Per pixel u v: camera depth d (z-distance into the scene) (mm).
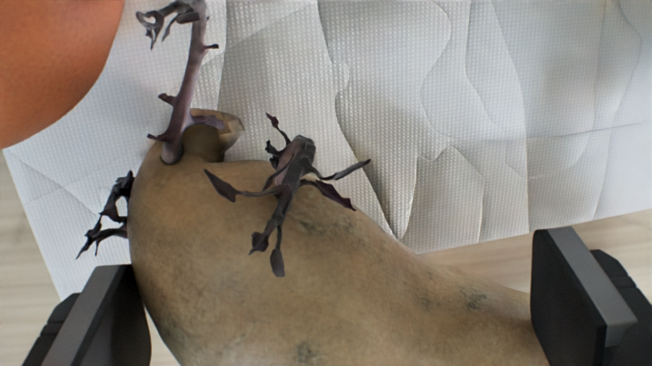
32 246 156
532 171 171
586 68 156
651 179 182
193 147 133
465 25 143
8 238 153
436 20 142
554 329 125
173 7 102
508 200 175
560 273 119
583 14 147
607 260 127
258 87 143
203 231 123
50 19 90
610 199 183
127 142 144
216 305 121
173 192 127
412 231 175
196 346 124
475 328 135
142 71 136
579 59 154
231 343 121
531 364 136
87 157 144
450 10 141
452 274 148
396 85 149
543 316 132
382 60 145
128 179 128
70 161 144
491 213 177
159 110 141
